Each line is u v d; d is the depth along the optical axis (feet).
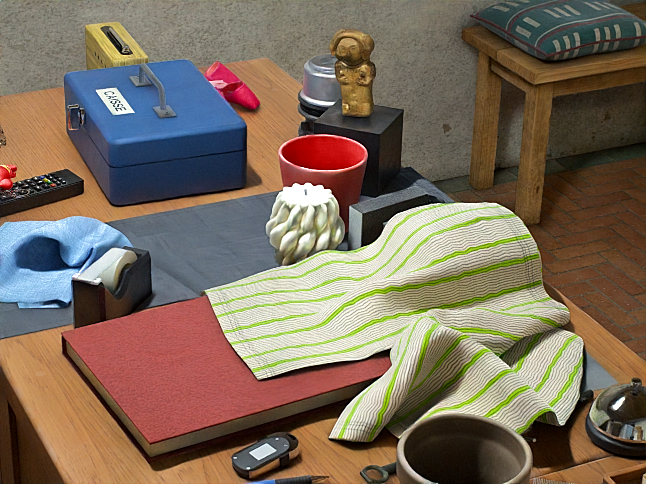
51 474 4.715
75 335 5.133
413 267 5.354
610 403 4.757
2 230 5.945
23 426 4.970
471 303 5.394
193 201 6.267
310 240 5.608
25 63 11.441
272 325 5.190
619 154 14.283
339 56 6.237
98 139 6.227
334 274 5.459
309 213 5.593
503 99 13.591
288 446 4.659
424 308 5.326
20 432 5.579
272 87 7.411
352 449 4.736
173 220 6.098
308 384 4.900
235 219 6.120
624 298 11.834
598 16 12.451
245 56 12.245
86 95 6.479
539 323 5.250
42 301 5.452
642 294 11.904
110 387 4.855
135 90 6.543
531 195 12.764
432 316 4.966
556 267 12.251
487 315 5.119
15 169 6.290
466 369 4.820
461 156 13.662
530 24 12.351
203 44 12.031
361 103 6.286
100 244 5.601
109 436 4.764
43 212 6.142
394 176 6.489
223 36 12.078
